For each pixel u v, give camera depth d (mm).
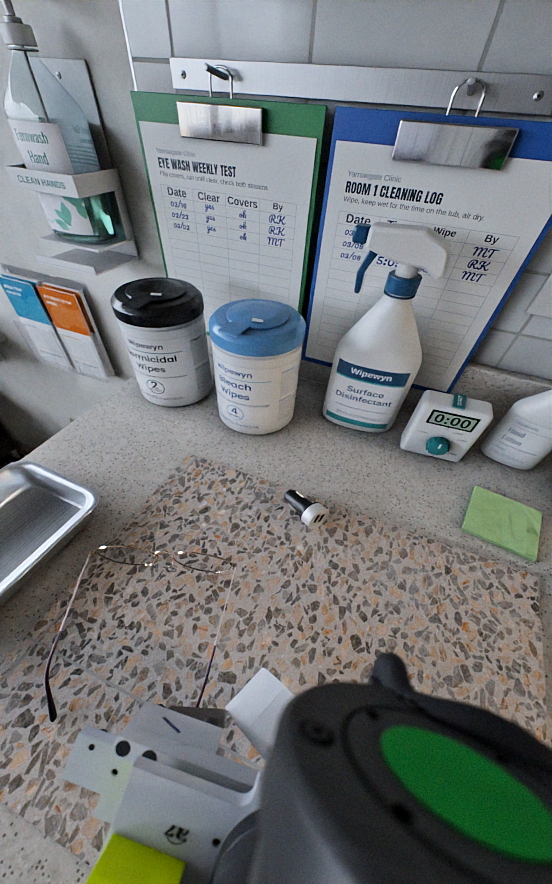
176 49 364
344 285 452
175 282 450
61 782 241
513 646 315
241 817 132
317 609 330
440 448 443
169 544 369
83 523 375
